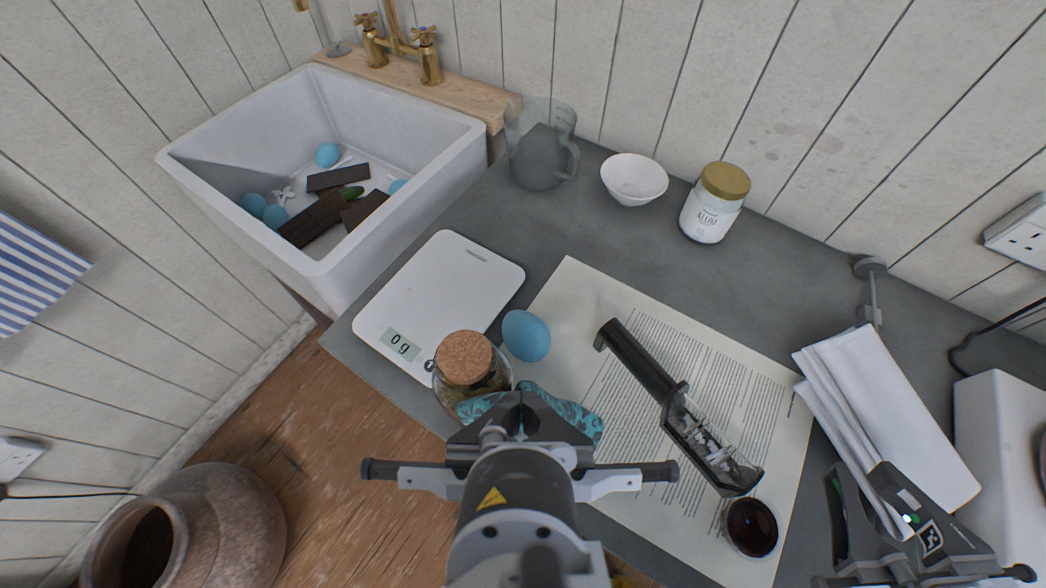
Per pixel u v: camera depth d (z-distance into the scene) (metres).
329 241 0.866
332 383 1.328
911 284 0.588
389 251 0.649
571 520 0.147
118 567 0.745
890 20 0.388
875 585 0.223
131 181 0.733
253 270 1.111
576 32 0.619
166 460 1.079
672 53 0.560
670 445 0.451
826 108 0.492
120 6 0.593
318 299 0.650
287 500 1.106
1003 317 0.534
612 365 0.510
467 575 0.101
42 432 0.757
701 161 0.670
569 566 0.136
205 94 0.784
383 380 0.494
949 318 0.550
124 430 0.934
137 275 0.821
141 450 1.002
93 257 0.726
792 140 0.551
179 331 0.973
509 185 0.699
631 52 0.595
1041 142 0.378
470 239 0.628
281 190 0.963
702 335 0.534
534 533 0.134
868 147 0.494
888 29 0.394
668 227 0.648
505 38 0.702
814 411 0.437
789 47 0.467
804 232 0.648
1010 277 0.491
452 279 0.563
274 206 0.850
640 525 0.402
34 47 0.524
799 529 0.395
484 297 0.546
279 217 0.848
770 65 0.496
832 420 0.431
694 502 0.414
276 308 1.256
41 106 0.562
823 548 0.383
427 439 1.231
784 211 0.643
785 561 0.378
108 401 0.868
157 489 0.863
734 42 0.501
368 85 0.829
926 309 0.560
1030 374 0.494
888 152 0.483
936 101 0.413
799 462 0.436
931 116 0.426
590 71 0.661
